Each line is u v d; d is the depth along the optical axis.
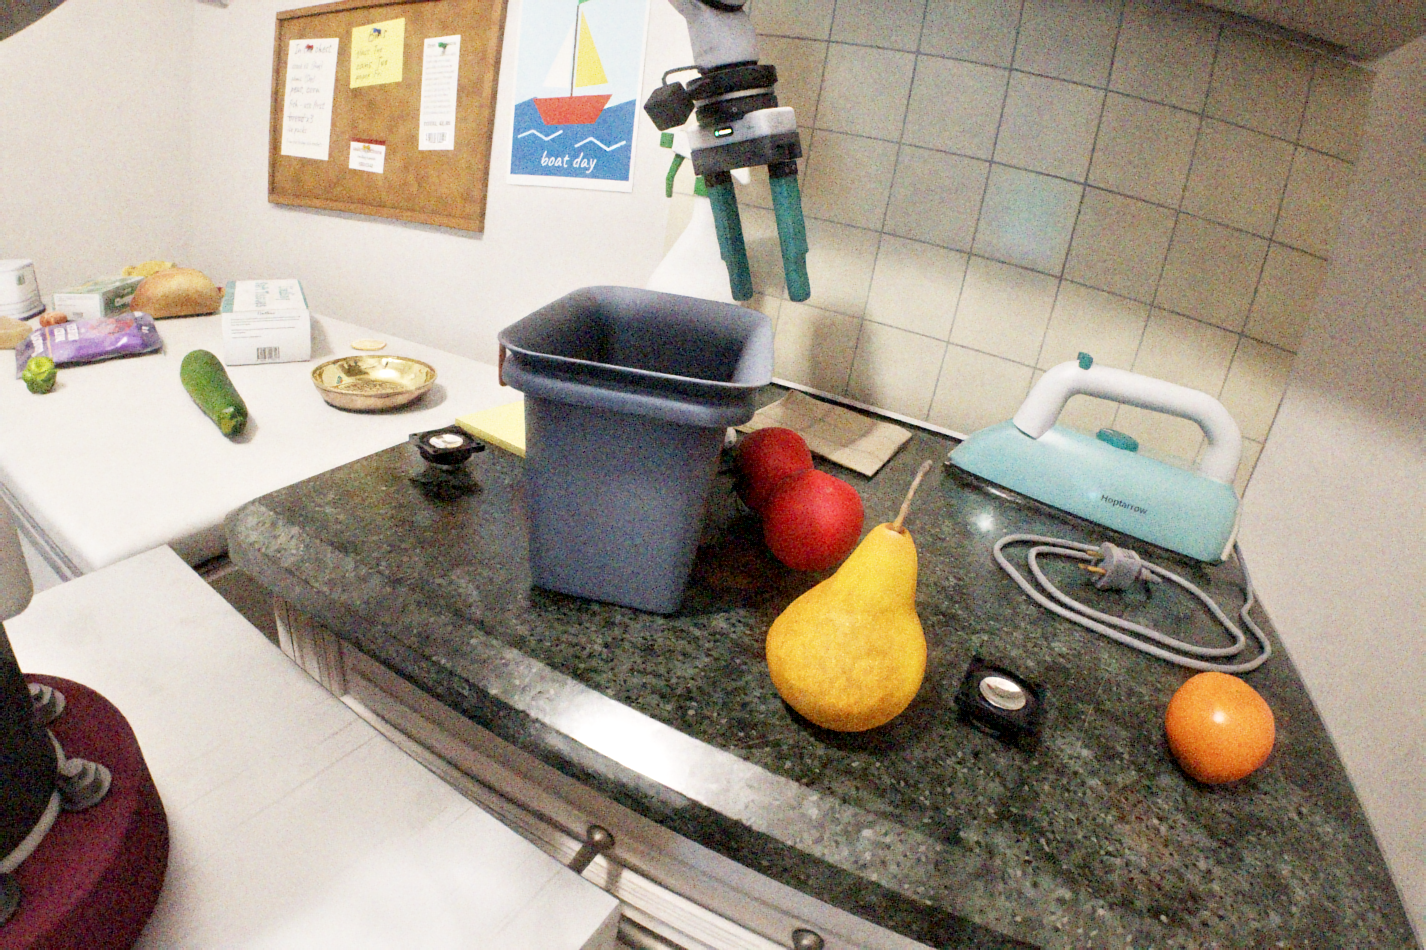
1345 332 0.540
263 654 0.375
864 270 0.754
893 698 0.283
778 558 0.422
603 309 0.480
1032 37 0.591
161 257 1.308
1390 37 0.385
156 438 0.598
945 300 0.724
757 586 0.418
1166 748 0.322
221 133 1.205
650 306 0.487
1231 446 0.534
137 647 0.353
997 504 0.606
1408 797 0.567
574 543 0.362
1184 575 0.528
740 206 0.793
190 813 0.268
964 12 0.612
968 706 0.315
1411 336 0.505
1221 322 0.595
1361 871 0.240
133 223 1.220
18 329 0.760
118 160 1.139
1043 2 0.573
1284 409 0.593
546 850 0.403
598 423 0.326
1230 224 0.562
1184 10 0.513
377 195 1.044
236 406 0.615
